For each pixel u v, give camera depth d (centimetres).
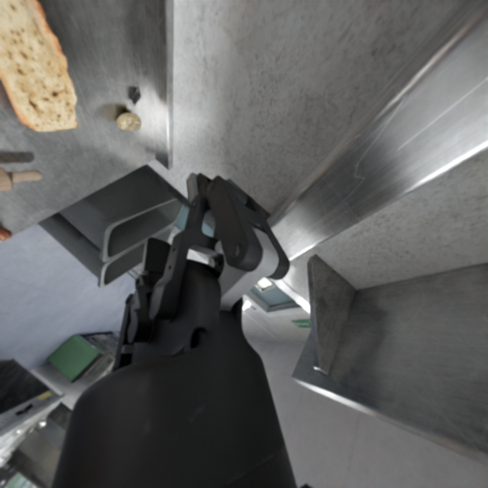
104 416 5.2
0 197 37.0
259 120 38.1
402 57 23.1
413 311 36.9
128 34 35.7
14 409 162.9
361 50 24.6
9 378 207.2
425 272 40.0
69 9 28.0
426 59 5.7
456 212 30.3
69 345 345.3
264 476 5.1
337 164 8.8
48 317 248.8
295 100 32.4
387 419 29.8
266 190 49.4
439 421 24.2
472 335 27.3
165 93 44.2
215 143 48.4
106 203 81.0
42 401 191.2
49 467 197.7
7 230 40.7
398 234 37.8
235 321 7.9
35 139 35.2
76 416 5.7
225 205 8.3
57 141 38.3
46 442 203.0
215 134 46.5
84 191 51.4
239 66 33.7
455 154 6.5
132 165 58.8
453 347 28.2
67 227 95.3
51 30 28.0
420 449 91.8
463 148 6.3
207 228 176.7
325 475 115.7
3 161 33.7
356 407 35.3
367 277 50.0
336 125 31.5
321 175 9.7
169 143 56.1
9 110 30.1
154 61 40.2
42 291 205.2
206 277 8.3
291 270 67.9
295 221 12.7
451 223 31.7
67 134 38.9
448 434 22.8
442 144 6.5
